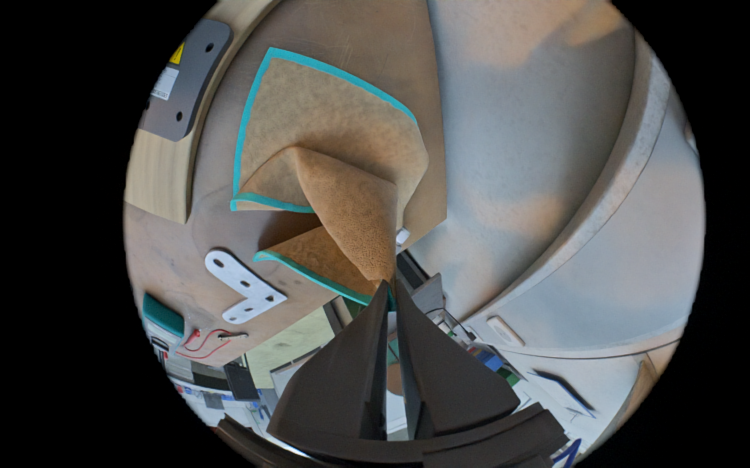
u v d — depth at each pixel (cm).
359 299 9.0
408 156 15.2
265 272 13.9
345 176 10.1
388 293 8.0
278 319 18.9
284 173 10.1
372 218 9.9
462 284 53.5
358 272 10.8
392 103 12.4
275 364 197.1
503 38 7.1
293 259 10.1
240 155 7.3
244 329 14.7
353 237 9.3
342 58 8.0
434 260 67.4
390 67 10.4
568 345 11.1
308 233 13.6
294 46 5.4
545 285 12.1
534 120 10.3
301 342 201.3
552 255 10.3
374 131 13.2
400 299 6.9
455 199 29.0
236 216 9.3
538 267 12.5
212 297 9.3
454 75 13.6
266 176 8.9
